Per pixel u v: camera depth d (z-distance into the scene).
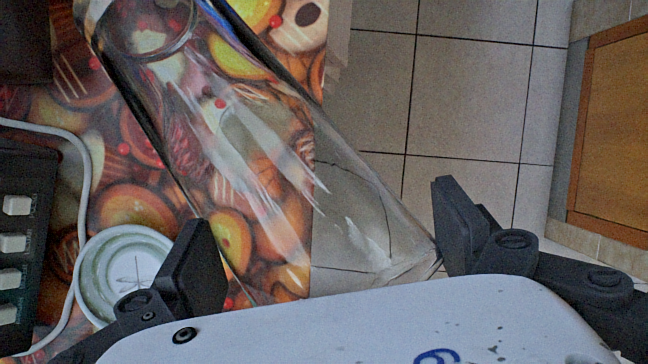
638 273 0.874
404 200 1.232
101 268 0.373
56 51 0.362
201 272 0.144
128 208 0.378
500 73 1.197
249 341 0.085
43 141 0.370
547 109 1.210
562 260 0.112
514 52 1.191
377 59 1.188
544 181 1.232
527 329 0.075
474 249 0.123
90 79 0.365
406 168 1.222
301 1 0.361
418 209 1.235
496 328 0.077
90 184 0.373
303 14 0.362
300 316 0.090
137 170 0.374
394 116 1.206
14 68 0.315
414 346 0.075
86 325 0.389
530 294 0.085
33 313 0.357
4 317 0.327
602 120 1.024
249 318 0.093
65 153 0.372
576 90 1.136
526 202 1.238
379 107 1.202
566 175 1.156
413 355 0.073
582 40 1.122
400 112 1.205
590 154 1.061
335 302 0.093
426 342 0.075
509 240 0.117
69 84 0.365
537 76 1.199
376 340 0.078
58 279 0.384
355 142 1.212
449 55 1.190
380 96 1.199
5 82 0.352
